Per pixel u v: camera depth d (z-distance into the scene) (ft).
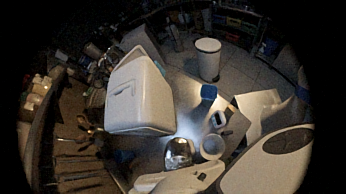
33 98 0.404
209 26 3.725
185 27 5.137
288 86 1.964
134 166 1.383
